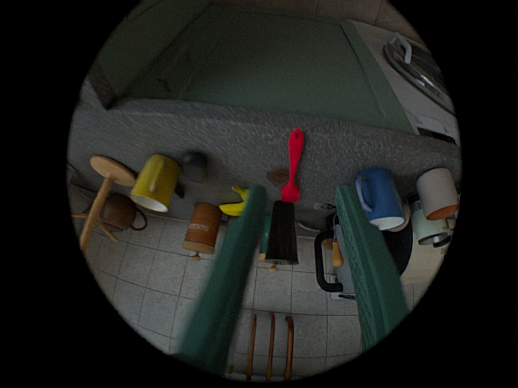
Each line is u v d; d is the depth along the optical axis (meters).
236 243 0.081
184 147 0.343
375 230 0.077
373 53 0.589
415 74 0.480
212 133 0.303
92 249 0.671
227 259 0.074
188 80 0.390
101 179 0.535
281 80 0.422
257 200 0.108
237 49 0.497
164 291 0.633
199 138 0.317
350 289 0.420
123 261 0.671
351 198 0.098
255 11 0.684
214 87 0.393
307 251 0.753
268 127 0.279
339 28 0.669
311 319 0.618
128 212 0.603
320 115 0.352
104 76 0.257
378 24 0.808
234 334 0.060
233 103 0.355
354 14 0.797
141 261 0.681
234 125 0.282
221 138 0.311
